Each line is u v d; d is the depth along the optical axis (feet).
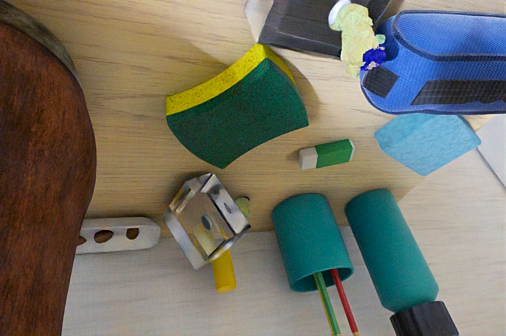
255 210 1.392
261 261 1.486
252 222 1.470
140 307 1.246
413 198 1.984
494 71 0.753
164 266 1.355
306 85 0.909
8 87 0.474
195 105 0.803
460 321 1.597
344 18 0.567
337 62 0.868
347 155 1.139
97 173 1.014
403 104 0.764
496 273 1.832
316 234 1.263
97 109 0.830
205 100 0.799
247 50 0.785
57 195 0.510
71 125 0.552
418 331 1.184
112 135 0.907
